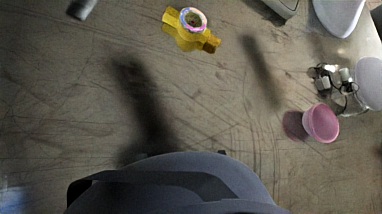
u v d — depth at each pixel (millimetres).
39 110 162
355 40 480
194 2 259
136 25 215
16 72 159
